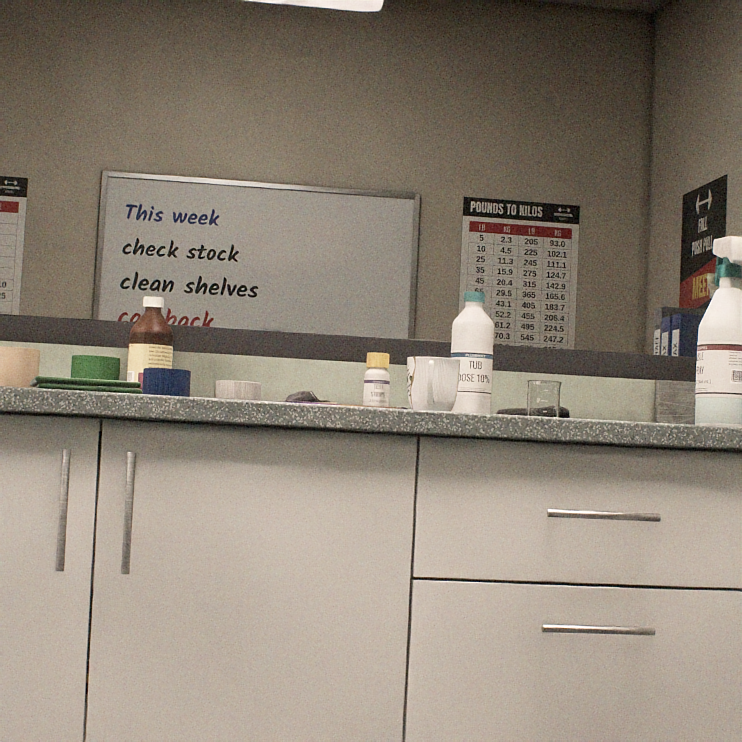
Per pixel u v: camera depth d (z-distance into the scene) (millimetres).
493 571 2283
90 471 2207
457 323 2704
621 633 2264
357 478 2261
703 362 2431
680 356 2954
